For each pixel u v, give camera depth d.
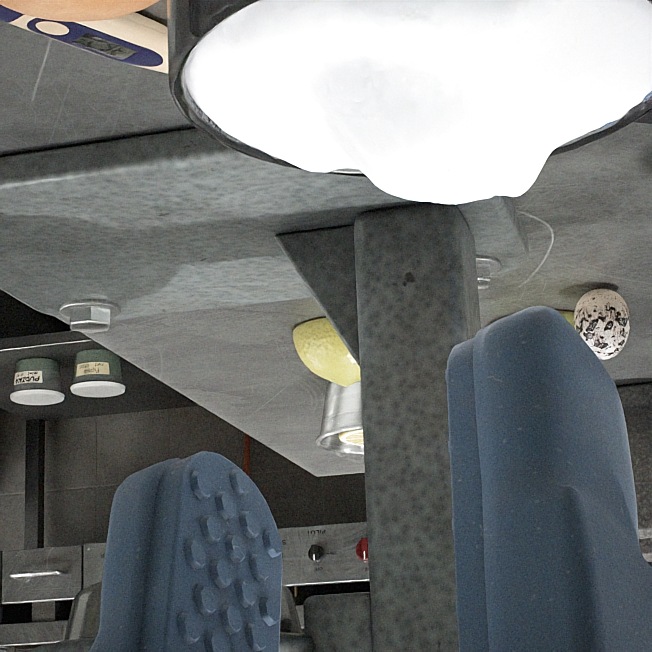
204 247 0.613
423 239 0.566
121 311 0.693
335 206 0.573
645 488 0.887
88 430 4.036
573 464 0.133
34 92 0.502
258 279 0.655
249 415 0.971
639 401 0.920
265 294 0.677
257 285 0.664
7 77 0.490
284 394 0.920
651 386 0.921
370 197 0.566
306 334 0.769
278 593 0.165
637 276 0.719
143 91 0.504
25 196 0.552
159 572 0.151
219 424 3.943
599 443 0.139
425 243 0.566
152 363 0.839
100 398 3.792
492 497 0.131
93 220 0.578
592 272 0.711
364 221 0.574
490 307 0.760
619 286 0.733
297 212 0.578
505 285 0.725
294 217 0.583
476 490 0.133
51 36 0.440
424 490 0.543
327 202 0.569
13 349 3.331
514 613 0.122
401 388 0.555
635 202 0.622
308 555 2.986
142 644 0.147
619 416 0.147
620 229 0.654
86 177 0.539
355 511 3.792
